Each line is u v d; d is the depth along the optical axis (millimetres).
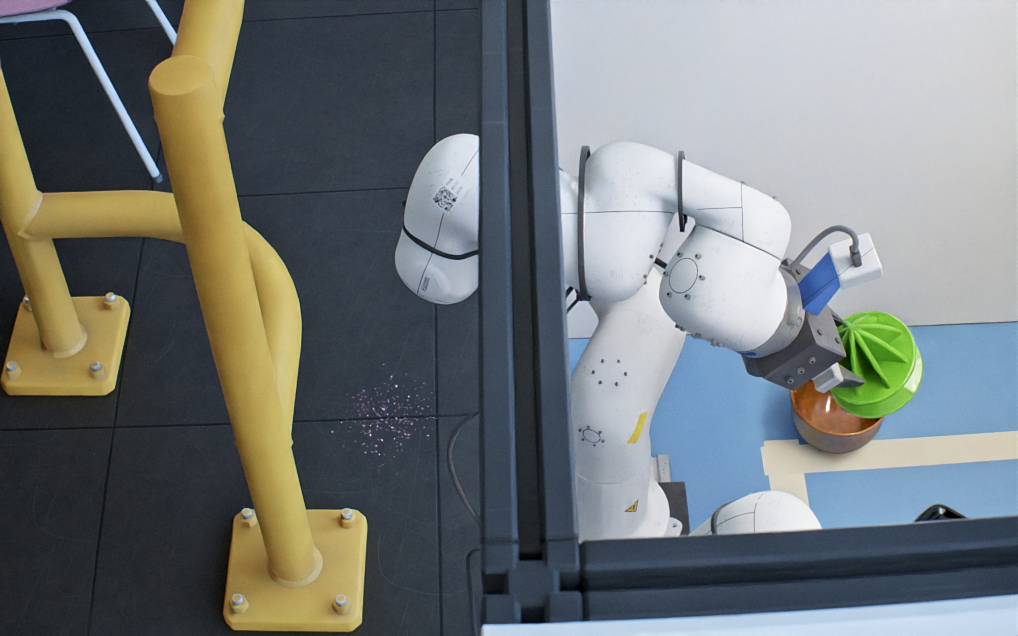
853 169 1691
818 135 1655
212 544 2671
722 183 1257
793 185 1704
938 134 1661
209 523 2702
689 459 1736
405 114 3457
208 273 2053
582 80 1589
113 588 2599
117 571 2624
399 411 2884
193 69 1867
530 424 519
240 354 2169
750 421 1773
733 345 1285
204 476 2773
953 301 1847
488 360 529
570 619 460
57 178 3315
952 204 1735
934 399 1795
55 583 2601
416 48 3619
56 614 2557
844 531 481
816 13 1542
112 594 2591
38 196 2683
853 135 1657
